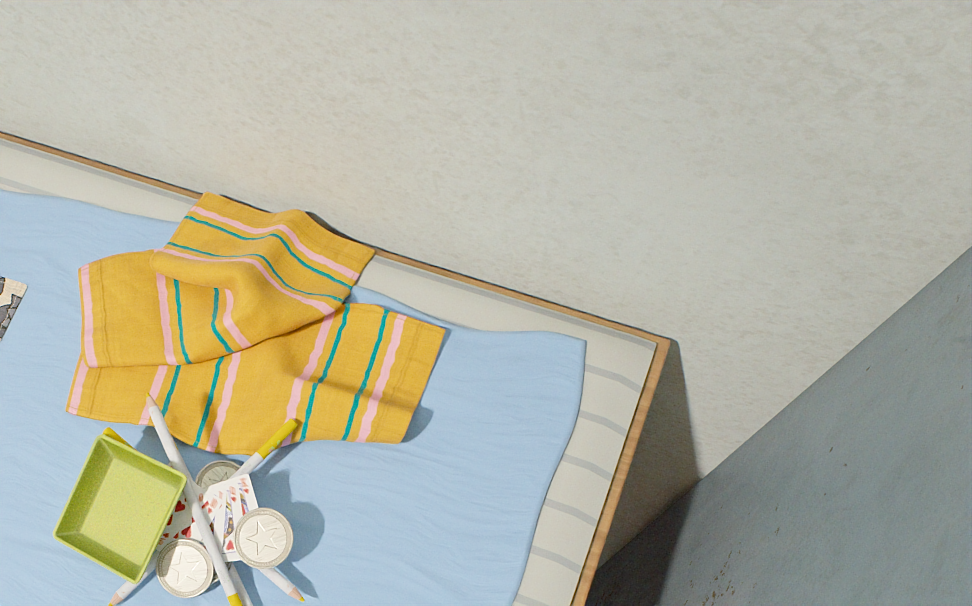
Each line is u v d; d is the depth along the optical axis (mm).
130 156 750
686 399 755
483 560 620
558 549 620
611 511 638
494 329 670
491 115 564
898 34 426
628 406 651
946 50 424
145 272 692
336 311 676
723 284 618
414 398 654
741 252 586
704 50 471
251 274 645
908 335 531
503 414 648
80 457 663
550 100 537
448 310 677
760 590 603
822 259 565
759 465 696
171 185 743
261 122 651
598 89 517
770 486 656
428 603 615
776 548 603
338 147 643
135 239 711
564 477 634
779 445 670
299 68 590
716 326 659
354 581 622
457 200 645
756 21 447
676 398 759
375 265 695
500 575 616
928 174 485
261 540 603
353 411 626
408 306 678
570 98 530
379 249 732
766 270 591
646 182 564
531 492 630
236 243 697
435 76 553
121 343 670
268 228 699
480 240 674
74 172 738
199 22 588
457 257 703
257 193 728
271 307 645
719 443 795
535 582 614
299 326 662
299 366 662
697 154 531
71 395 675
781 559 588
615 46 488
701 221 575
